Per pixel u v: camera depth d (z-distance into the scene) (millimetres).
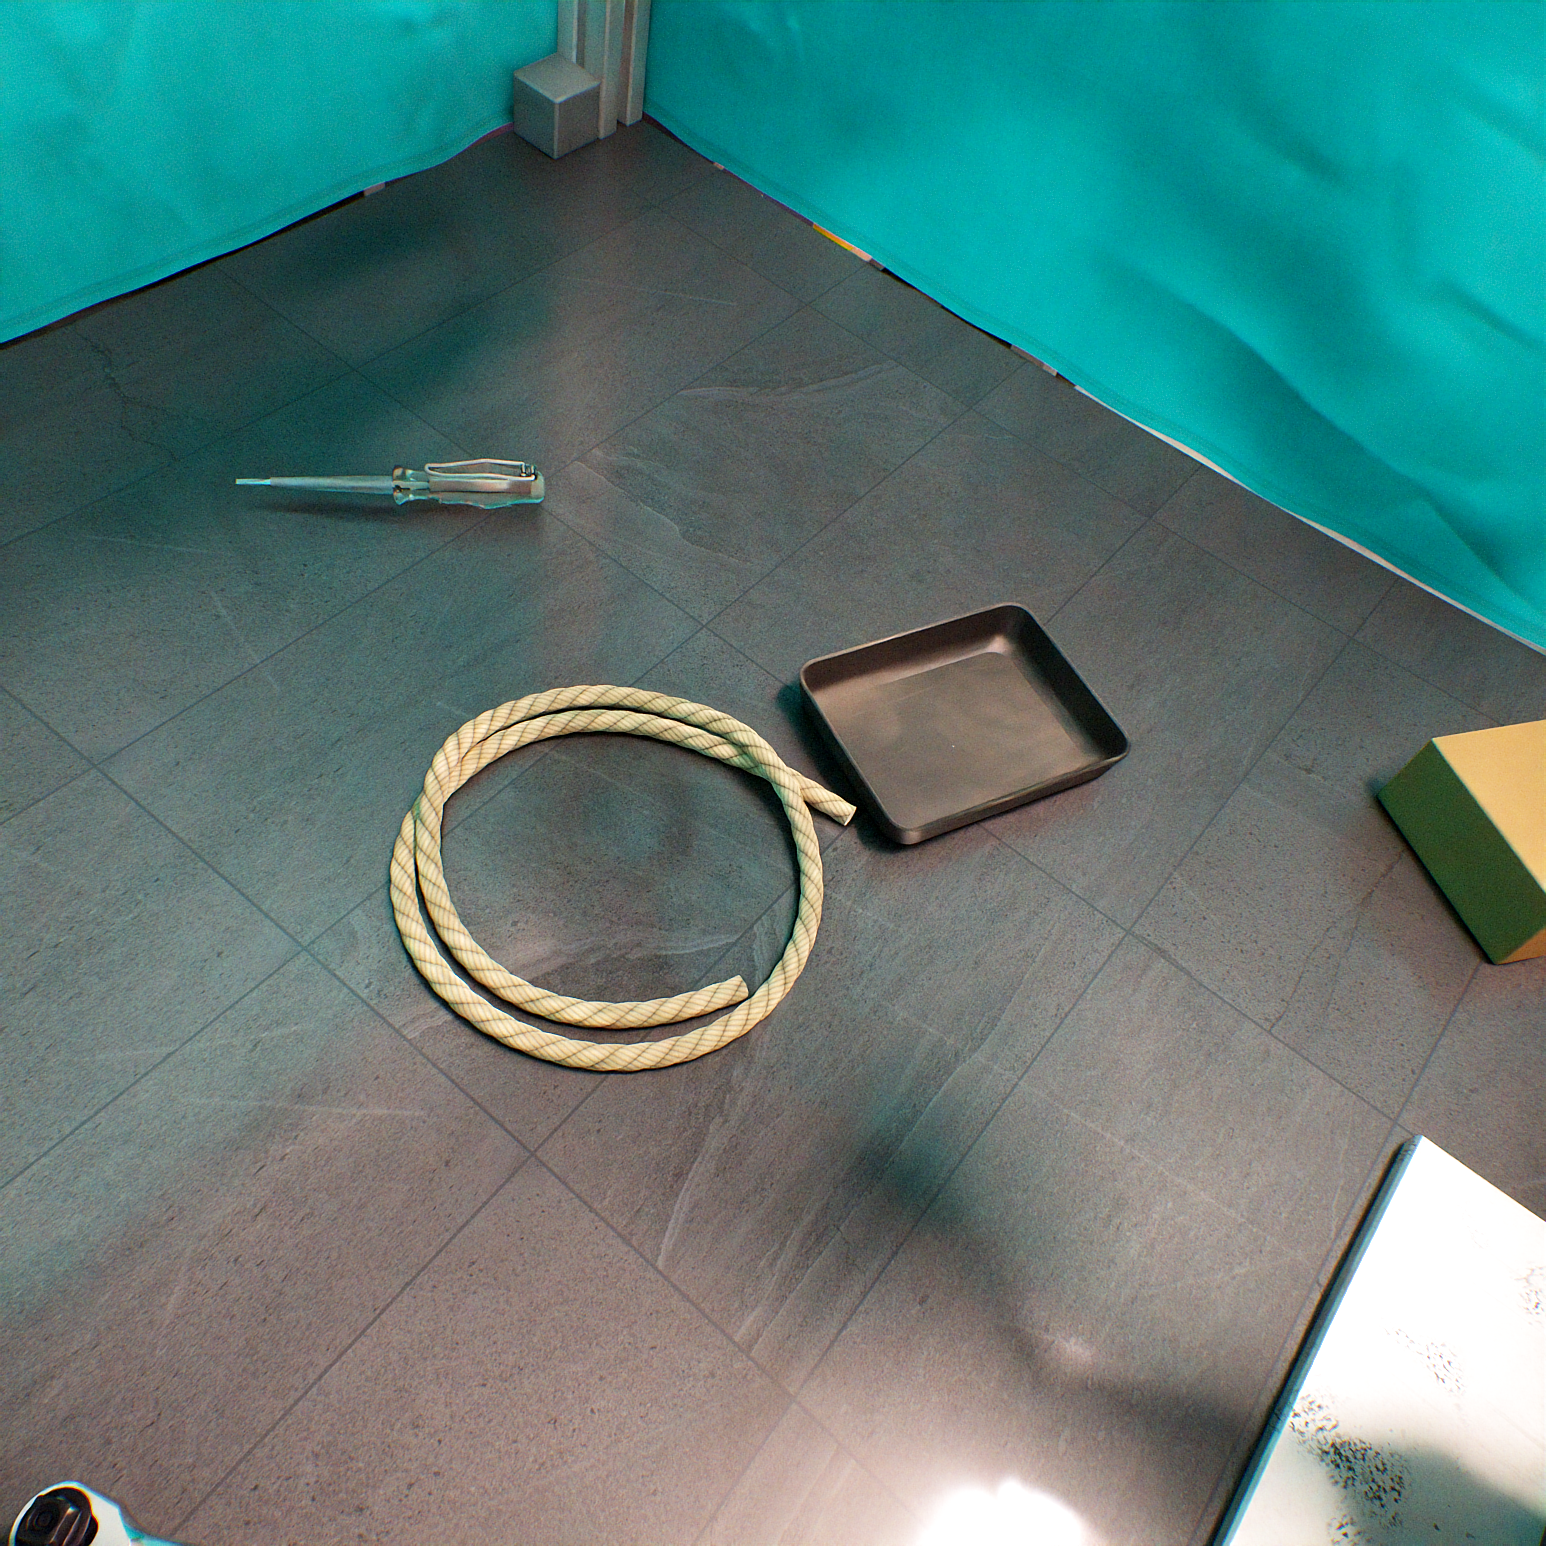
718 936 546
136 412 665
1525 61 587
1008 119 735
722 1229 478
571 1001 509
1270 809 631
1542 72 586
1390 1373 477
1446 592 734
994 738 628
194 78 675
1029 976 558
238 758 560
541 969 525
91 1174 459
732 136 856
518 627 625
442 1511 419
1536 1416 478
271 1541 409
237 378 691
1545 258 624
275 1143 473
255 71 700
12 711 557
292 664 593
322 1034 497
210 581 612
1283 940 589
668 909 550
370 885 535
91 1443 417
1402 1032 571
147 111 667
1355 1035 567
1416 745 669
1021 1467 451
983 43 722
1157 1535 447
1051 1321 479
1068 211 746
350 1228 460
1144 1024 554
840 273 828
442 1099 490
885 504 714
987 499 729
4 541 607
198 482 646
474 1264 459
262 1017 498
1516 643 722
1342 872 616
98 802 539
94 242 685
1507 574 710
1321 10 620
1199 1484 457
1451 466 697
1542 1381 485
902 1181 499
